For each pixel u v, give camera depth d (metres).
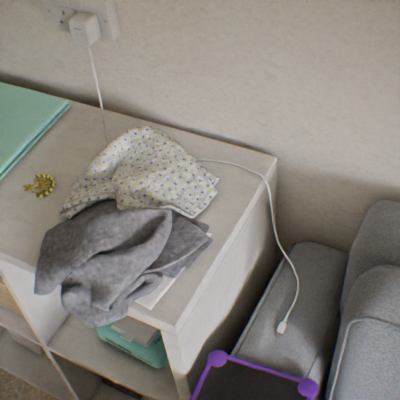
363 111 0.960
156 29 1.040
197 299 0.937
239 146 1.161
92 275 0.909
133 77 1.158
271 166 1.087
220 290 1.033
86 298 0.913
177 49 1.052
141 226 0.951
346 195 1.119
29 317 1.205
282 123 1.065
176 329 0.891
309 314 1.069
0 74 1.358
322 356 1.038
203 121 1.157
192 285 0.928
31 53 1.249
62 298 0.932
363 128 0.985
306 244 1.182
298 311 1.075
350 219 1.161
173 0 0.975
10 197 1.086
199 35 1.006
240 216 1.013
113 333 1.249
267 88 1.022
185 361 0.979
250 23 0.939
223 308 1.084
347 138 1.018
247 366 0.994
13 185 1.106
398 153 0.987
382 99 0.924
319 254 1.157
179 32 1.021
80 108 1.244
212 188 1.035
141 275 0.922
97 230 0.915
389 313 0.797
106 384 1.613
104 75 1.193
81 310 0.938
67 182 1.100
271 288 1.130
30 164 1.141
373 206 1.009
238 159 1.104
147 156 1.068
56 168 1.127
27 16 1.169
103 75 1.194
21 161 1.149
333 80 0.944
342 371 0.937
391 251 0.929
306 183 1.147
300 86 0.985
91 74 1.209
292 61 0.955
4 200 1.082
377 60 0.877
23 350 1.703
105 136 1.177
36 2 1.127
